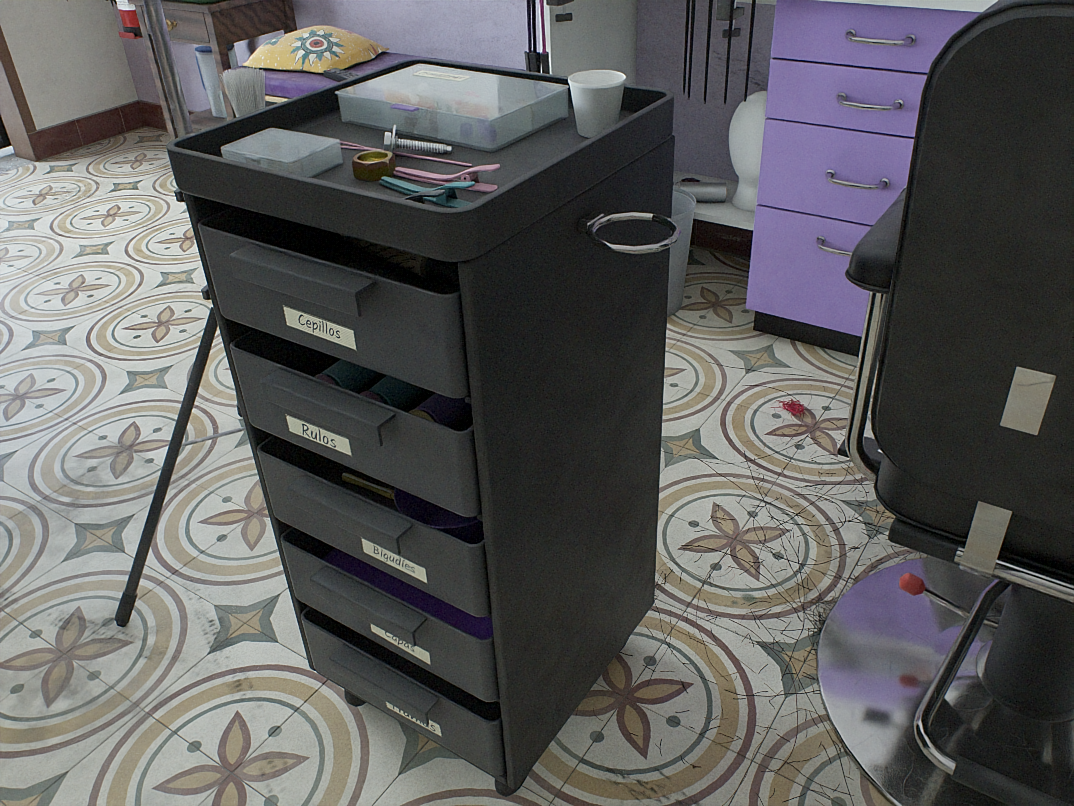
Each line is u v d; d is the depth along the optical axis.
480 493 0.869
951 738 1.236
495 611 0.954
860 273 0.962
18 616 1.533
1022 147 0.659
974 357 0.782
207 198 0.866
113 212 3.063
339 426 0.887
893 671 1.336
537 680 1.083
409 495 1.070
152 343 2.300
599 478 1.067
